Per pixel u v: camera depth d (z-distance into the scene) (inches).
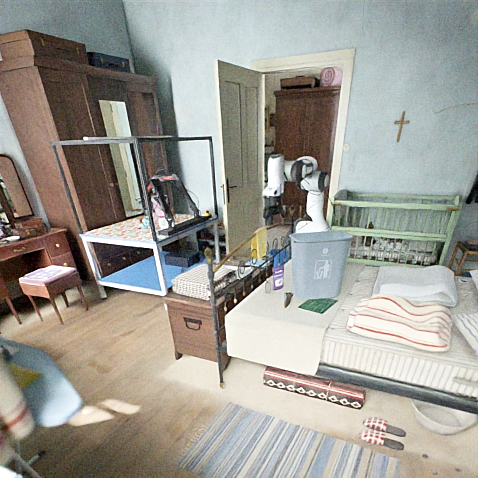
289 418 80.98
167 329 120.61
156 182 121.66
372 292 87.25
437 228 143.52
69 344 113.58
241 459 70.87
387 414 81.20
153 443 75.53
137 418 82.46
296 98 201.86
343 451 71.89
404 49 118.65
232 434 76.86
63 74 112.07
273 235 230.10
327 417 80.91
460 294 84.62
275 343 73.97
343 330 71.05
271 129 233.48
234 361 102.20
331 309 79.35
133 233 126.86
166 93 162.31
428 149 131.18
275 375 87.21
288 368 76.10
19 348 46.59
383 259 139.19
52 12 124.67
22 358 44.40
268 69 139.21
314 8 122.83
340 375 70.91
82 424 81.24
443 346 62.07
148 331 119.75
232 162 138.64
